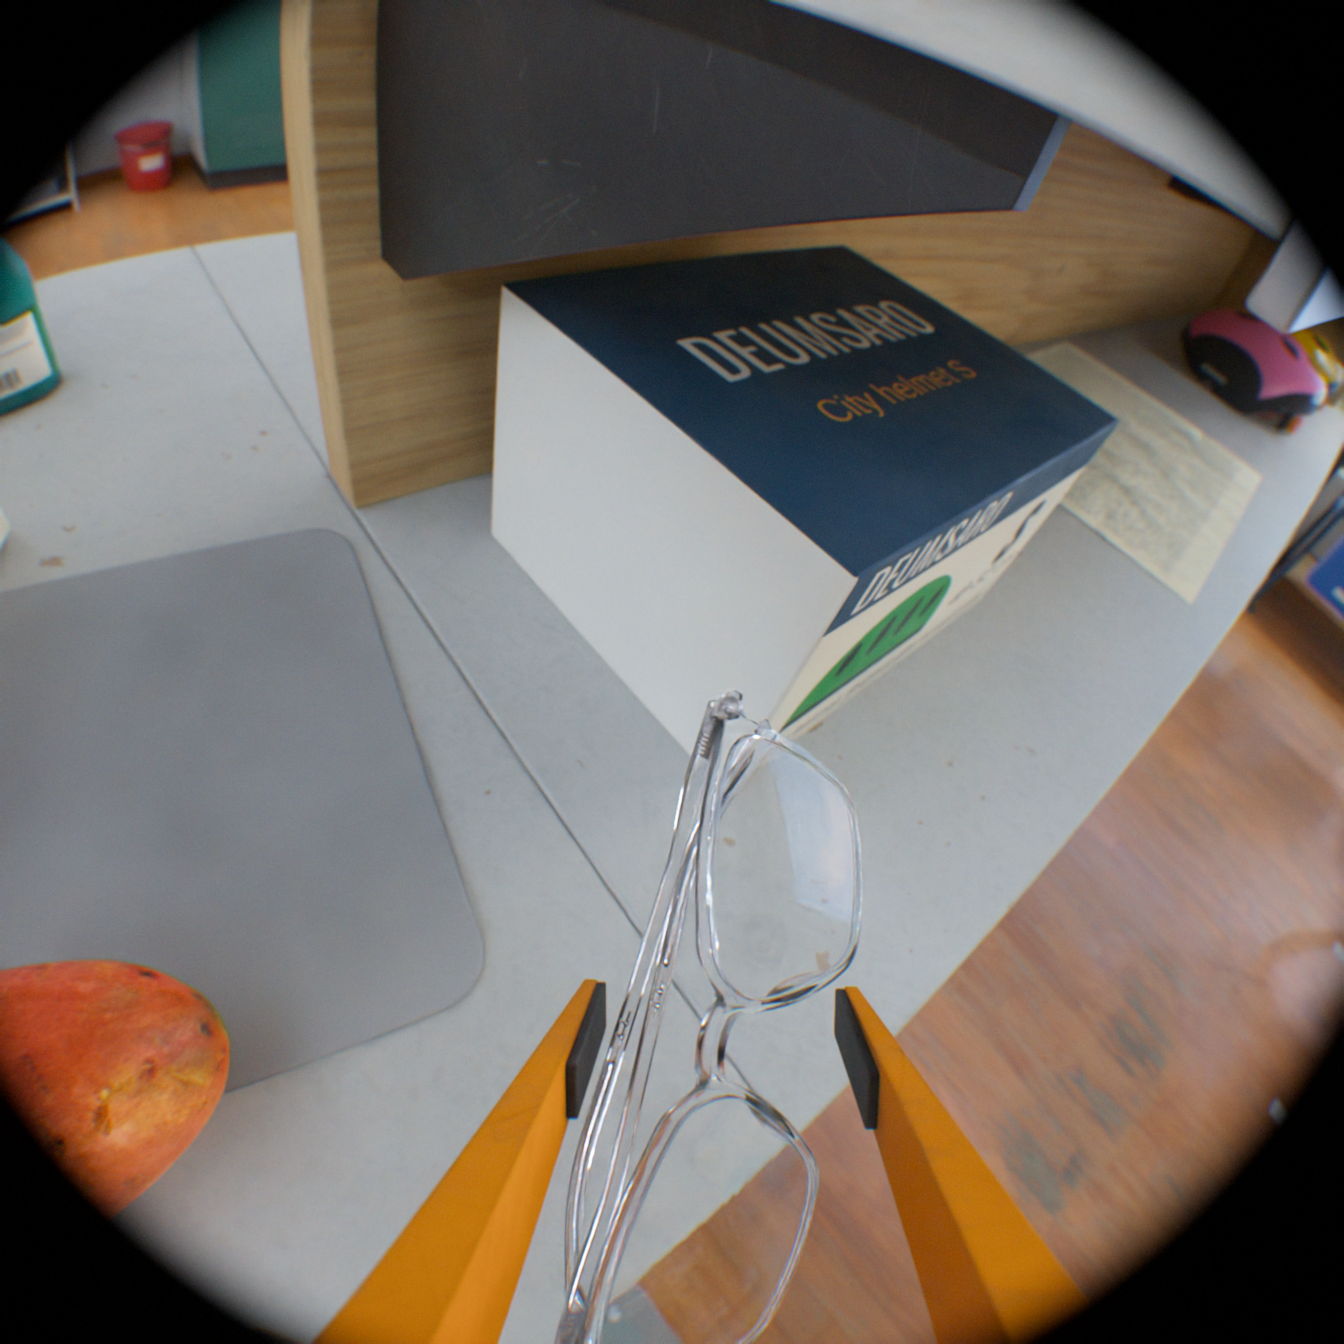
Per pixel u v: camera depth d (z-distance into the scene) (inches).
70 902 8.88
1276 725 72.80
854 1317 32.74
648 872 11.29
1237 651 80.16
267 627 12.54
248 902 9.54
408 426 14.34
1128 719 16.10
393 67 8.61
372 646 12.78
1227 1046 46.68
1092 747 15.23
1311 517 91.80
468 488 16.28
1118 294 33.98
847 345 12.22
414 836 10.73
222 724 11.16
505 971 9.88
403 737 11.75
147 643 11.77
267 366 17.82
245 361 17.79
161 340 17.74
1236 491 26.65
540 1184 3.55
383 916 9.87
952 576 12.24
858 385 11.27
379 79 9.05
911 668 15.57
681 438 9.37
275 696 11.71
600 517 11.73
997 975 47.48
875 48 3.92
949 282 23.11
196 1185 7.31
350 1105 8.37
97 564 12.71
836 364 11.60
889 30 3.05
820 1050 10.04
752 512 8.94
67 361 16.46
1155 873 55.94
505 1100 3.68
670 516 10.27
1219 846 59.37
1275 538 24.96
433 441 15.04
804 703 11.41
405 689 12.50
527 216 7.60
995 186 3.78
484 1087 8.87
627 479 10.69
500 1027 9.39
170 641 11.90
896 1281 34.25
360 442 13.88
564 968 10.08
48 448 14.37
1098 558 20.39
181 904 9.29
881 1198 37.11
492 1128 3.39
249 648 12.18
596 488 11.45
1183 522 23.38
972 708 15.18
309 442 16.33
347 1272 7.16
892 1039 4.40
